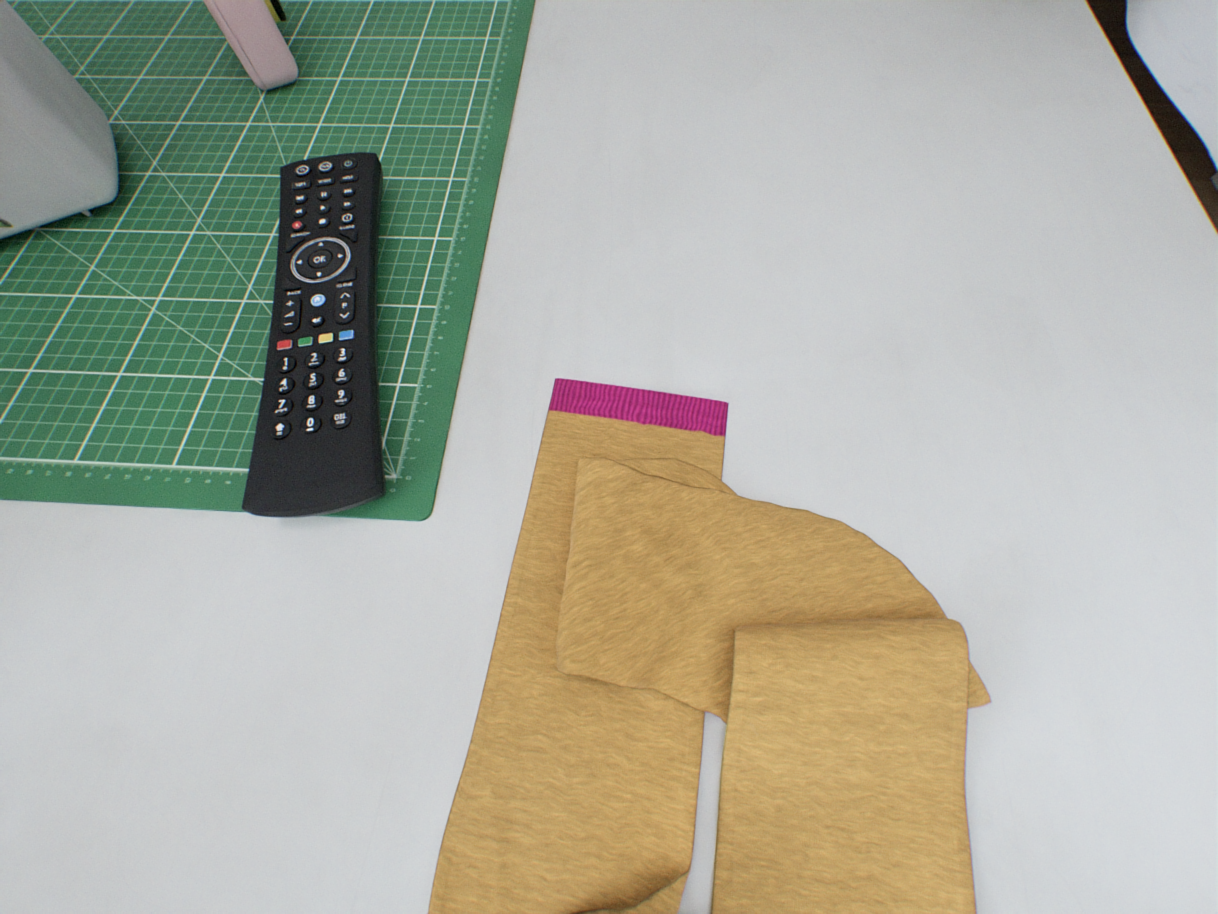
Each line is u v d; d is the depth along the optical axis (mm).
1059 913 175
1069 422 249
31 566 235
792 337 274
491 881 181
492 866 183
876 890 178
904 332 273
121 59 389
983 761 194
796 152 332
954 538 228
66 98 294
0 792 199
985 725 199
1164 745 194
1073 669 206
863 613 214
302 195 291
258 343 278
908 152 329
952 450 245
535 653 212
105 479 248
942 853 181
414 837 189
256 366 272
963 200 311
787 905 177
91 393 268
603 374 268
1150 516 230
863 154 329
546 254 302
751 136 339
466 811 190
